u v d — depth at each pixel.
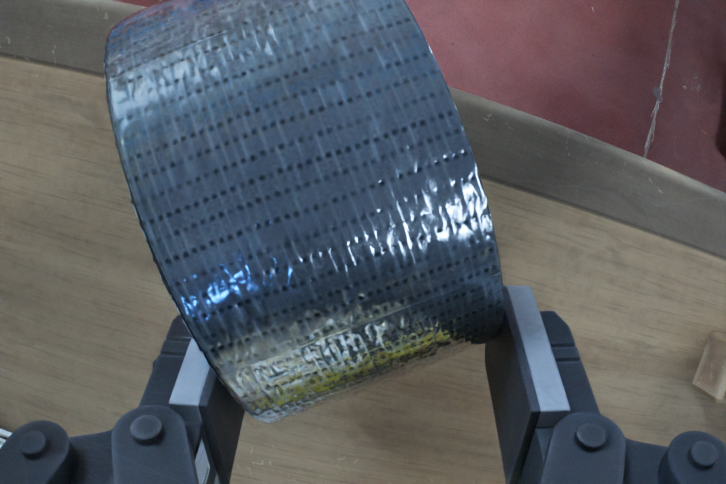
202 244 0.084
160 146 0.083
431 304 0.096
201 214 0.083
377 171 0.085
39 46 0.162
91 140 0.169
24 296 0.174
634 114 0.954
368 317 0.094
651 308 0.199
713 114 0.973
